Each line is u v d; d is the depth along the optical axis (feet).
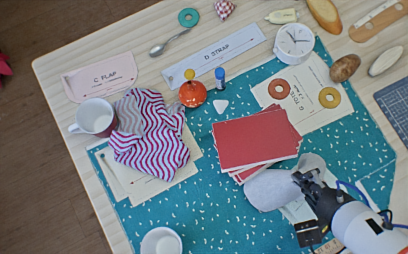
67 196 6.432
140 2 7.444
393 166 3.489
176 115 3.586
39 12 7.402
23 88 6.974
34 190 6.465
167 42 3.831
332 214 2.492
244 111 3.673
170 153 3.451
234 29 3.918
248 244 3.338
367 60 3.809
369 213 2.367
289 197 3.187
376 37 3.878
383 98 3.687
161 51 3.842
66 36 7.256
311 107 3.677
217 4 3.895
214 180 3.494
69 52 3.864
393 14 3.937
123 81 3.766
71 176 6.524
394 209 3.409
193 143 3.586
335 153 3.552
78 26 7.312
